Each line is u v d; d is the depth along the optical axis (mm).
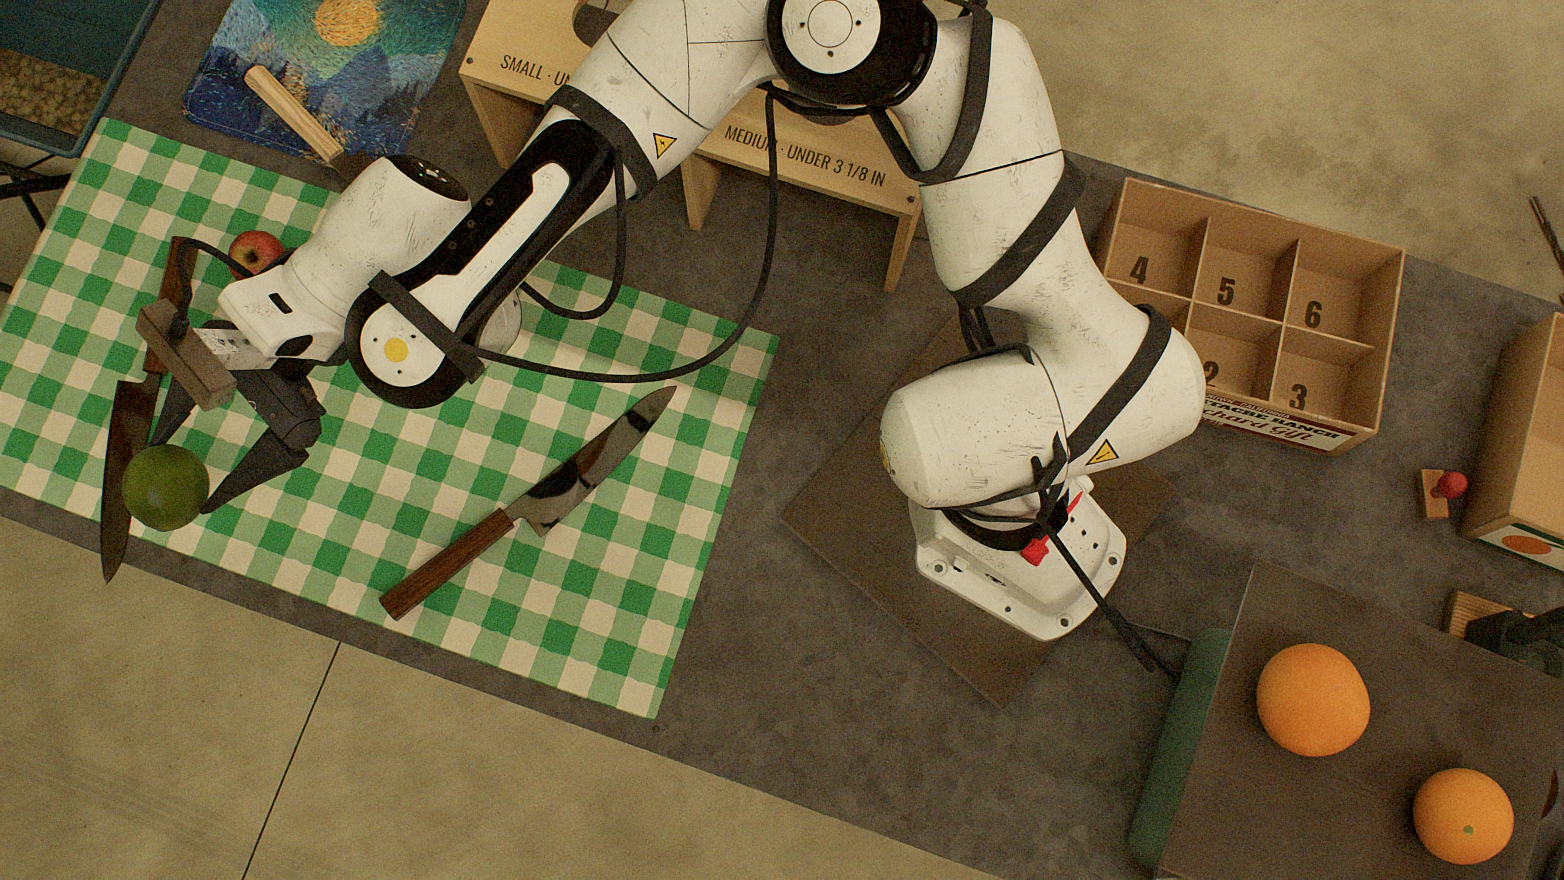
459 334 982
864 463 1382
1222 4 2518
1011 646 1330
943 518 1269
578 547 1373
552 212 982
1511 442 1316
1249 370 1418
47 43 2227
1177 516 1380
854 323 1439
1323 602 1094
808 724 1325
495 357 996
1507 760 1058
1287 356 1422
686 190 1376
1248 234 1410
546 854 2111
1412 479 1389
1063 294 982
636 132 1000
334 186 1486
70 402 1417
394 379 997
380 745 2158
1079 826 1298
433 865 2108
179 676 2189
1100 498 1371
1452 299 1443
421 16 1540
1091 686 1334
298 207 1478
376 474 1395
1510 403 1352
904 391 1027
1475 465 1384
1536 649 1314
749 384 1420
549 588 1362
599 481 1385
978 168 966
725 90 1012
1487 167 2426
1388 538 1372
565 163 977
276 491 1391
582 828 2122
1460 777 1003
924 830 1297
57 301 1445
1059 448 994
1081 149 2438
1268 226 1383
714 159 1422
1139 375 996
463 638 1349
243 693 2182
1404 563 1365
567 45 1304
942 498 1016
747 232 1469
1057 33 2503
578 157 978
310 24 1538
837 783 1309
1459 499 1383
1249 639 1086
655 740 1321
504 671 1340
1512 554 1354
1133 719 1325
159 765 2151
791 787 1309
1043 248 973
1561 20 2511
